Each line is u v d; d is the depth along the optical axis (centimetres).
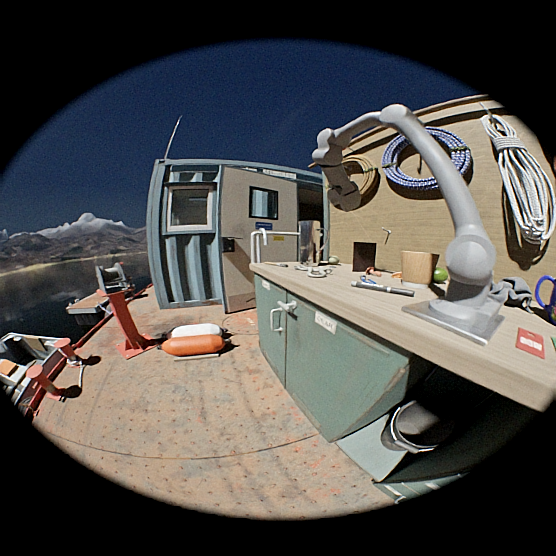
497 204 20.7
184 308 194.2
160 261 171.5
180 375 78.4
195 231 178.3
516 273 20.1
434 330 14.8
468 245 12.1
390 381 19.6
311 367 43.6
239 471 18.9
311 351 43.0
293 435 41.8
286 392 72.1
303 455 29.4
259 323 94.9
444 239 41.6
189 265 190.3
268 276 61.9
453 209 14.6
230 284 176.4
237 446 33.7
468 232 13.0
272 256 200.7
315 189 219.2
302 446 34.9
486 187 21.4
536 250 12.9
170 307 188.9
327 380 36.2
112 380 55.9
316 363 40.9
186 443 29.9
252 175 156.8
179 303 192.6
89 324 182.7
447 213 37.8
